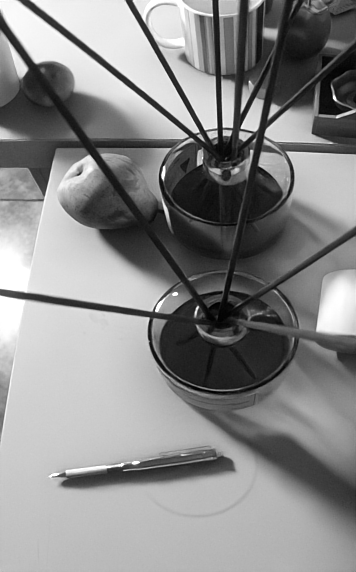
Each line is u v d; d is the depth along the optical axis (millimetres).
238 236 392
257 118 645
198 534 495
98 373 553
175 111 656
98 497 512
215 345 455
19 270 1443
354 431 518
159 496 509
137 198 564
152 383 547
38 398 548
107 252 598
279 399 533
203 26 601
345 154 621
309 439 518
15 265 1449
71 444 531
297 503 499
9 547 500
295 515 495
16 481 522
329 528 489
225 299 436
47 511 510
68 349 564
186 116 652
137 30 707
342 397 530
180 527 498
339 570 475
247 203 372
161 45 673
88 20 720
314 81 362
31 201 1513
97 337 566
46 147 668
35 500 514
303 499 500
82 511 509
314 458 512
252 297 412
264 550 486
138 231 604
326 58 636
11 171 1551
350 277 513
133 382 548
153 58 687
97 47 701
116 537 498
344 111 618
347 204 599
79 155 643
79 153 644
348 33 685
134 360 556
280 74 666
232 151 467
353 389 532
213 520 499
